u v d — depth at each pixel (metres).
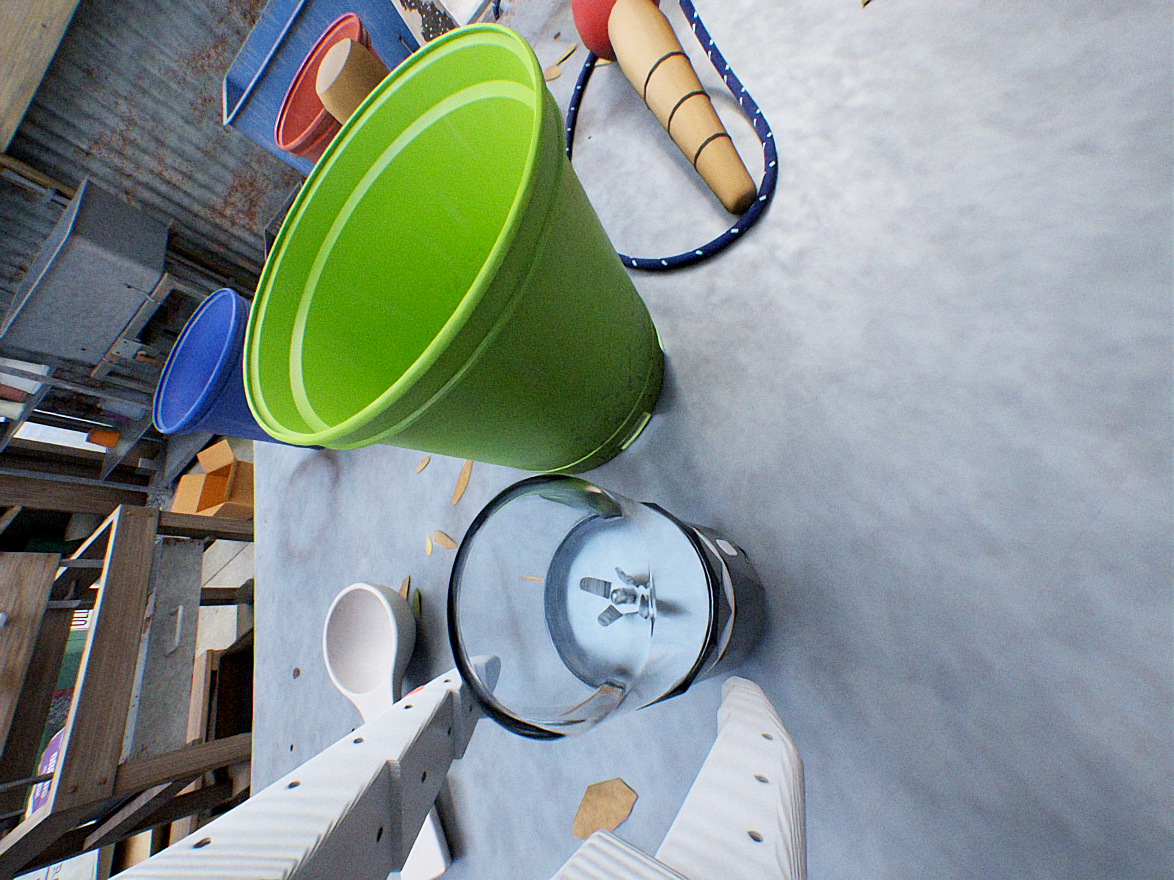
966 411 0.128
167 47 1.867
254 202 2.331
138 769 1.013
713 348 0.175
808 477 0.144
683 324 0.186
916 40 0.167
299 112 0.313
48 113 1.901
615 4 0.220
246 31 1.912
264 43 1.812
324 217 0.162
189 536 1.391
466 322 0.090
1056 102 0.139
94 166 2.043
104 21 1.776
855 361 0.147
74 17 1.753
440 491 0.237
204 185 2.208
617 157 0.236
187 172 2.152
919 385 0.135
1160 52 0.130
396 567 0.238
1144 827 0.096
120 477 3.040
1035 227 0.132
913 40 0.168
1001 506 0.119
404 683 0.212
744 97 0.195
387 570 0.242
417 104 0.146
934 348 0.136
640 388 0.164
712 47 0.203
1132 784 0.098
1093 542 0.109
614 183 0.232
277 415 0.127
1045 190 0.134
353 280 0.171
